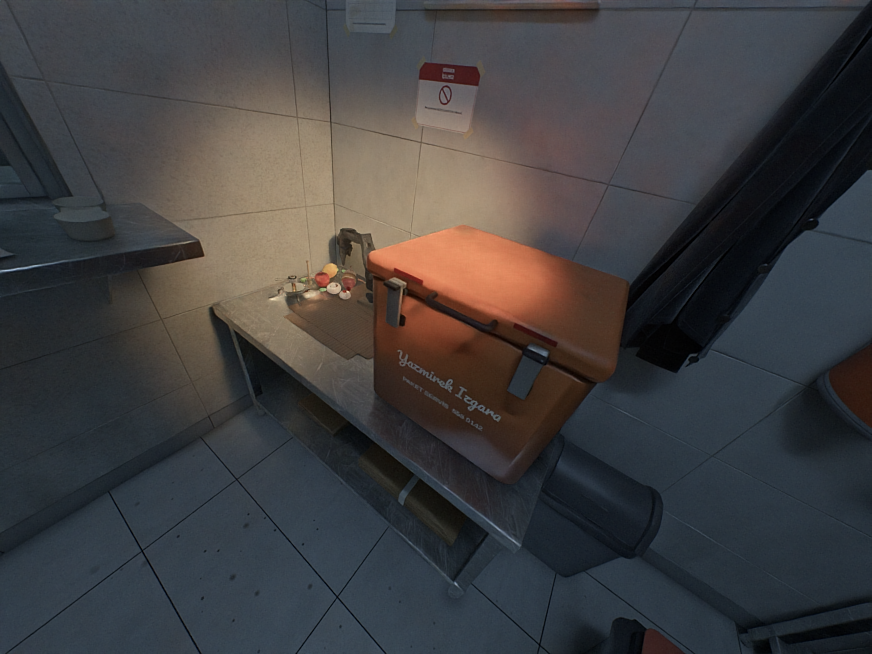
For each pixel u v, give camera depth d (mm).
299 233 1224
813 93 430
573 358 415
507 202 873
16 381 744
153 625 812
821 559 796
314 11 919
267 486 1145
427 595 955
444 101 854
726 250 571
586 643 921
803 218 475
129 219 679
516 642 898
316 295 1175
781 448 743
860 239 541
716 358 742
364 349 953
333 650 826
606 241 771
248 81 861
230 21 774
